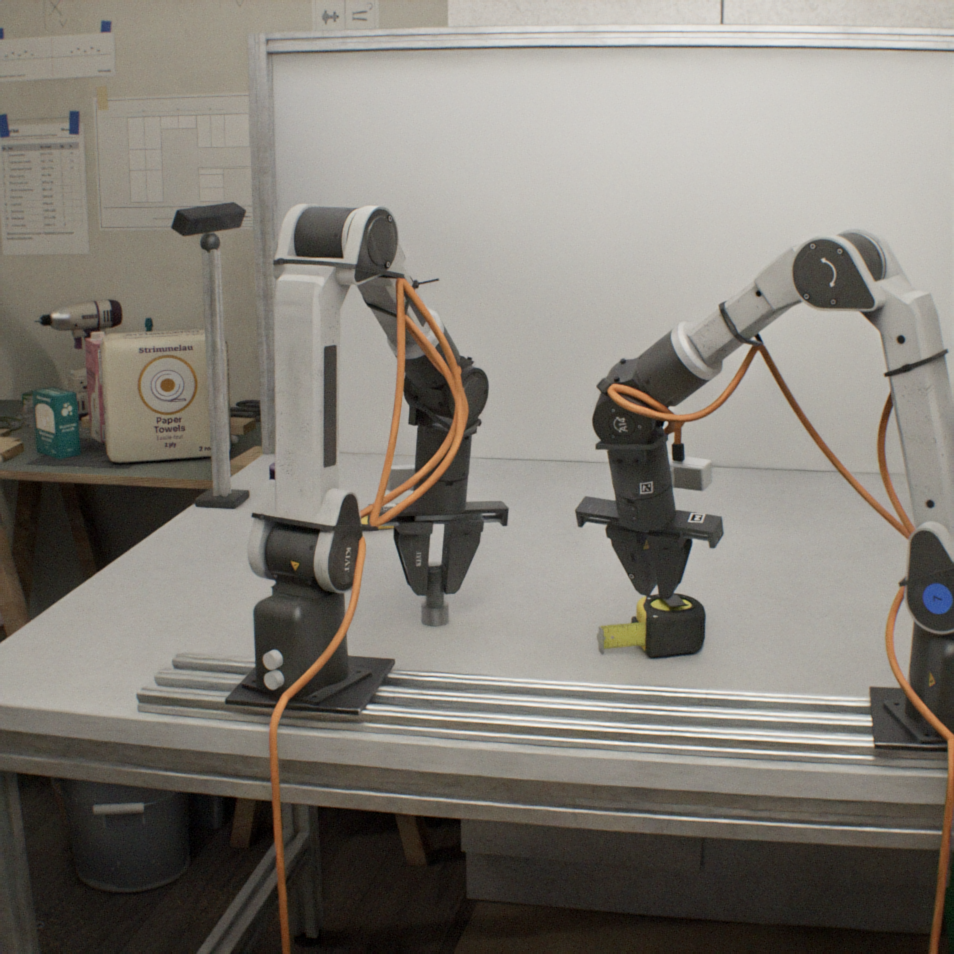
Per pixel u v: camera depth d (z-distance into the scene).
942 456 1.258
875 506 1.426
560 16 2.314
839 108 2.145
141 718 1.422
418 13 2.986
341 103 2.294
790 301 1.304
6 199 3.273
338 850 2.941
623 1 2.288
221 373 2.100
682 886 2.657
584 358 2.311
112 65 3.146
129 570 1.856
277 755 1.342
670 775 1.323
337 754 1.386
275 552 1.399
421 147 2.285
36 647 1.601
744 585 1.772
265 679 1.395
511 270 2.302
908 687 1.270
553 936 2.623
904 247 2.172
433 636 1.628
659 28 2.142
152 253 3.230
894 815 1.300
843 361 2.230
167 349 2.739
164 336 2.762
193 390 2.769
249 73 2.281
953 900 2.685
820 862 2.551
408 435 2.398
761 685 1.480
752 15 2.251
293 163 2.332
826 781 1.295
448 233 2.308
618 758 1.330
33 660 1.564
